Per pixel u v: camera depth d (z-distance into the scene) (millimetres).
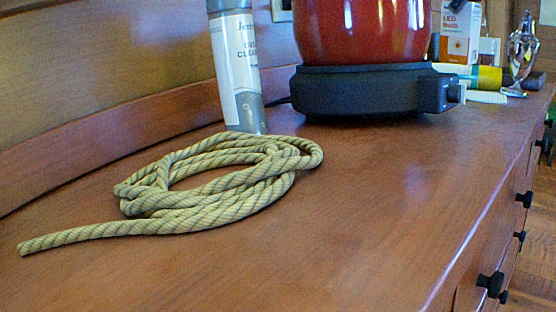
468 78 675
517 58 604
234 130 393
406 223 209
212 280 166
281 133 413
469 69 669
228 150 330
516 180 524
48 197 300
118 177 325
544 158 2921
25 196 283
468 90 690
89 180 331
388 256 180
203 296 156
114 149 376
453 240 191
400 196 241
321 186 261
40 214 260
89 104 341
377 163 300
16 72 240
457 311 328
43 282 164
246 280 166
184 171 292
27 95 263
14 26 215
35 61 256
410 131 393
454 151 326
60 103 305
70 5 265
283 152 269
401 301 151
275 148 286
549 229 1852
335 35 353
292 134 404
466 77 675
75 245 202
